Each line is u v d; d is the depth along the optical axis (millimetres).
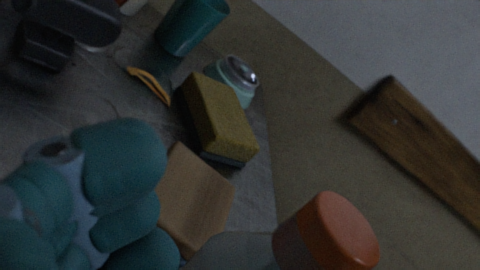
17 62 376
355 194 885
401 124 766
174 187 364
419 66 725
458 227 948
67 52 394
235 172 490
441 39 696
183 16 532
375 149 822
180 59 569
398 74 734
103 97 425
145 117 448
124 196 115
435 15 672
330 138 808
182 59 572
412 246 979
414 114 754
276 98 761
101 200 112
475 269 1040
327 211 170
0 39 379
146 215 149
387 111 751
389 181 867
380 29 689
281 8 672
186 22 534
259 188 501
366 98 753
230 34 696
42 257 78
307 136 805
